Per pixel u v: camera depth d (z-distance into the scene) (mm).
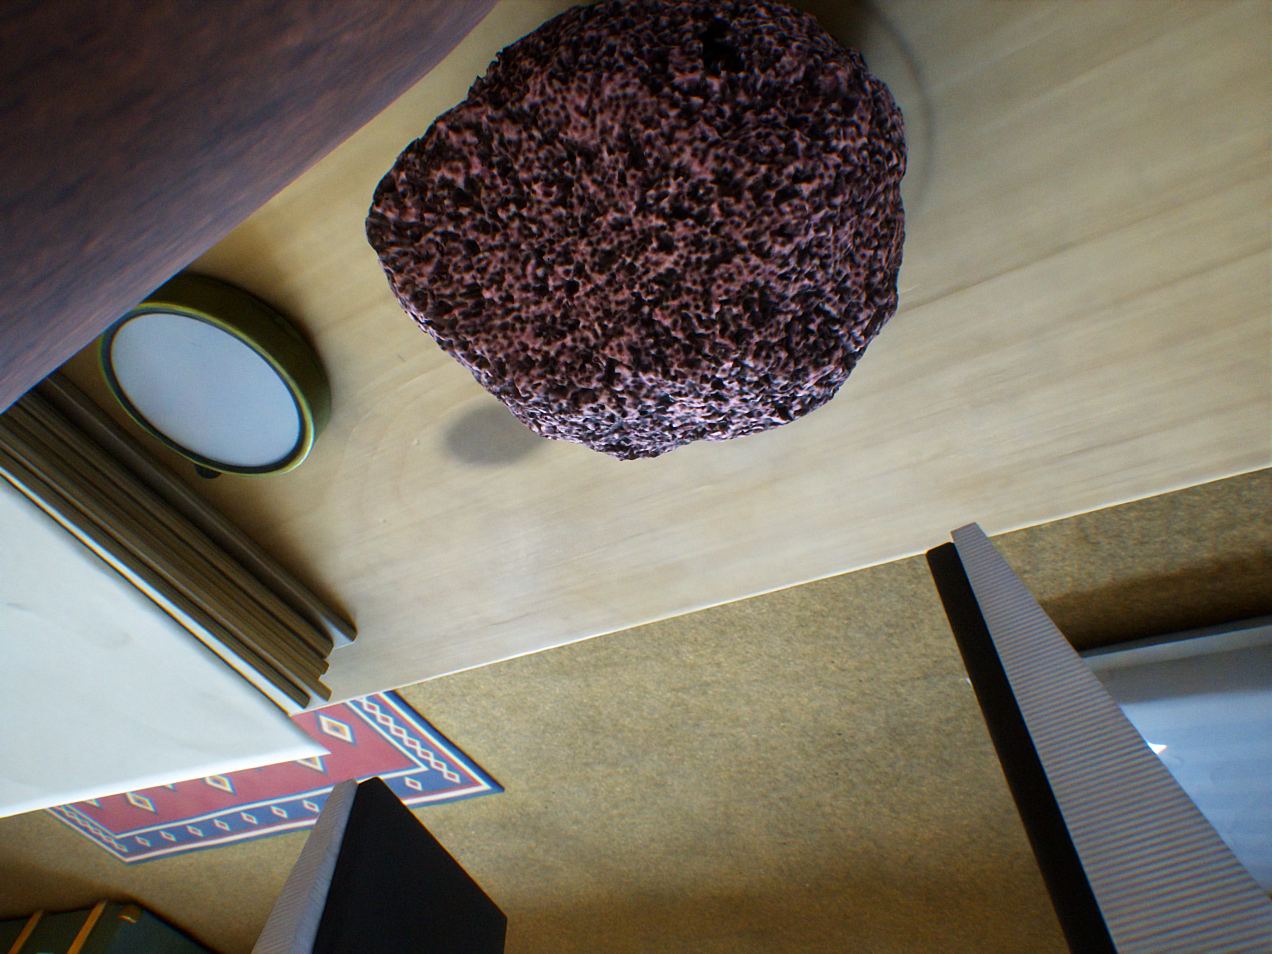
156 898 2774
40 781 377
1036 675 60
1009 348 204
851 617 1437
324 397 251
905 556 247
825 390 163
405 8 75
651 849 1989
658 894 2099
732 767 1744
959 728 1536
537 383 162
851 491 237
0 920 3190
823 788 1720
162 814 2401
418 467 267
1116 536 1237
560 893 2201
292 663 300
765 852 1896
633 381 158
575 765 1859
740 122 145
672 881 2050
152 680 311
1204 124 170
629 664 1628
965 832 1704
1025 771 57
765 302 150
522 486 262
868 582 1385
